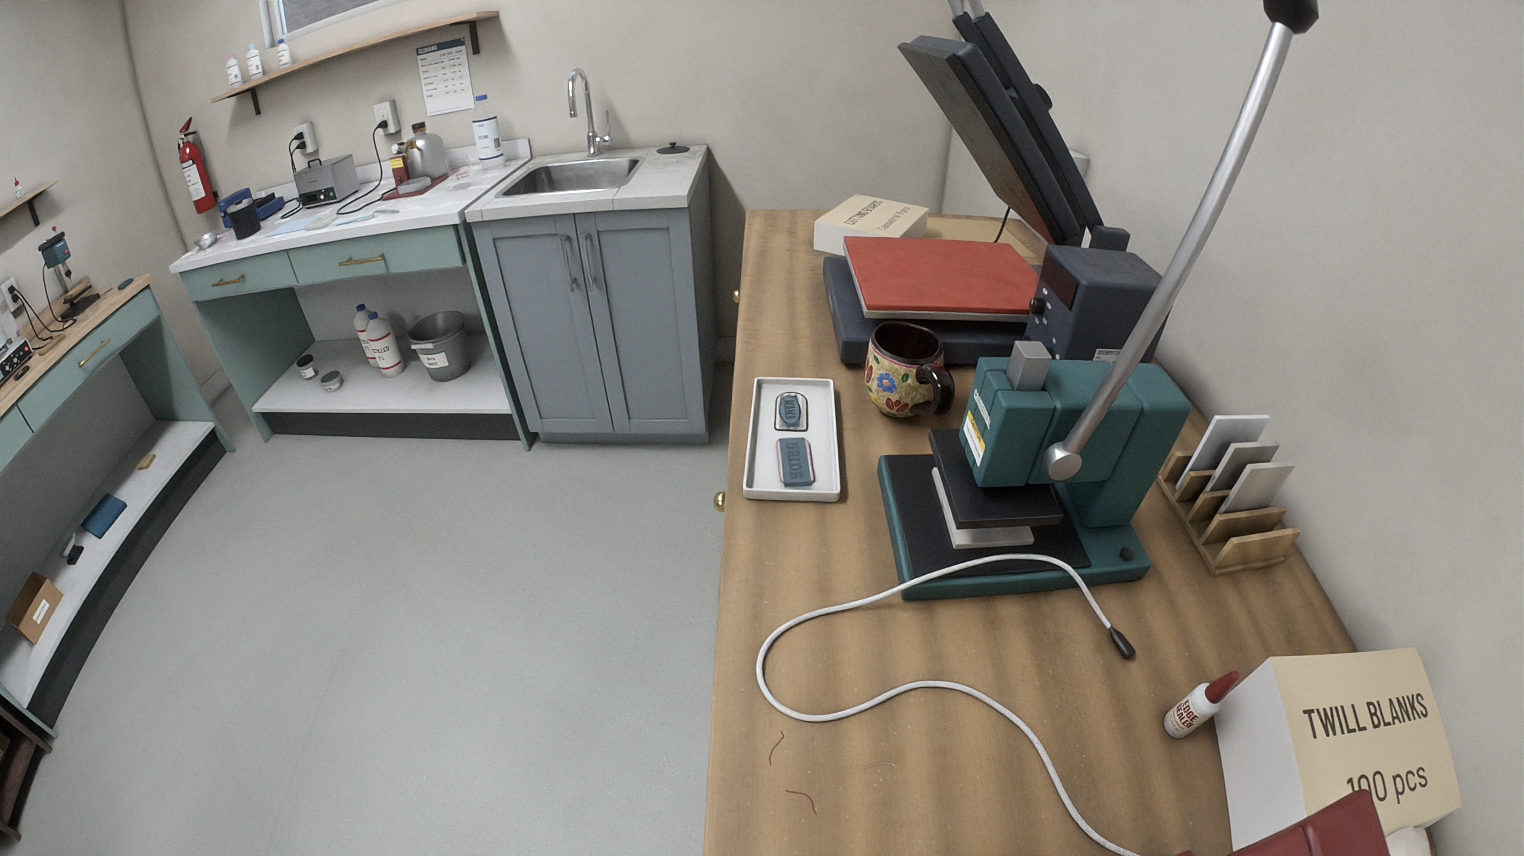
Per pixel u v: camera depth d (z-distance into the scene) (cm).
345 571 149.7
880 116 175.4
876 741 38.2
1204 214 28.4
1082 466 44.6
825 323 87.2
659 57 164.8
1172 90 66.6
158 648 114.5
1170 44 64.1
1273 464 44.2
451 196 151.1
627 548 161.5
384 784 100.3
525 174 163.7
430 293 217.4
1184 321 72.0
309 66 154.5
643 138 181.9
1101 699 38.6
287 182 183.4
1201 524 51.3
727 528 55.7
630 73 167.9
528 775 107.4
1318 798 20.4
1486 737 15.2
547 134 180.1
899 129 177.8
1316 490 45.7
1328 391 44.3
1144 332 33.9
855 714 40.1
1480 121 18.1
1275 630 40.1
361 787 98.5
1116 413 40.9
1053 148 65.2
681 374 173.0
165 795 79.3
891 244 89.2
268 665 119.8
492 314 164.9
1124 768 33.5
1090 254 61.5
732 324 227.3
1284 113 45.3
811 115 176.3
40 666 78.2
